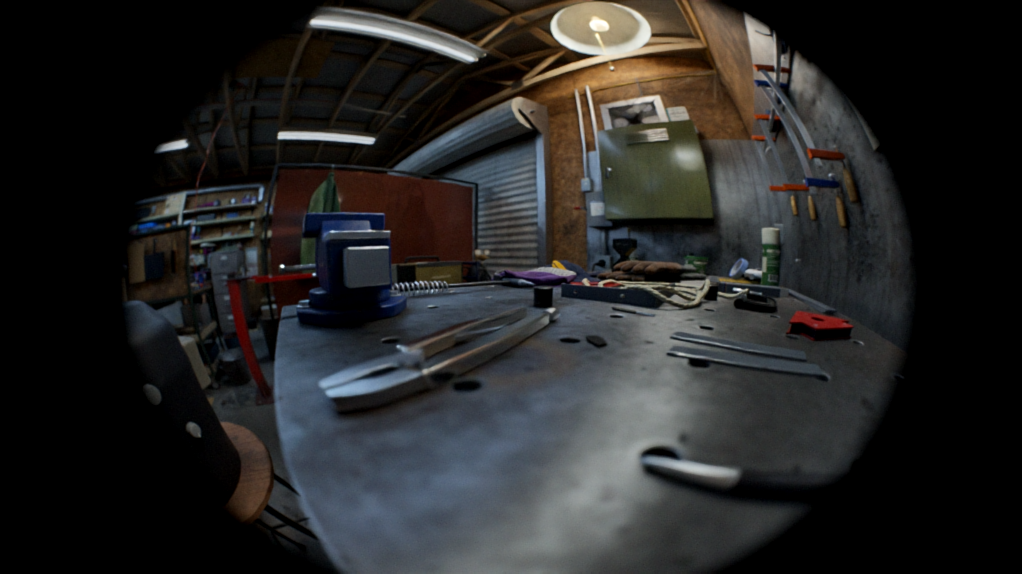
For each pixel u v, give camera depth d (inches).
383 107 82.82
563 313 11.77
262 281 39.64
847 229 7.84
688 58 31.57
